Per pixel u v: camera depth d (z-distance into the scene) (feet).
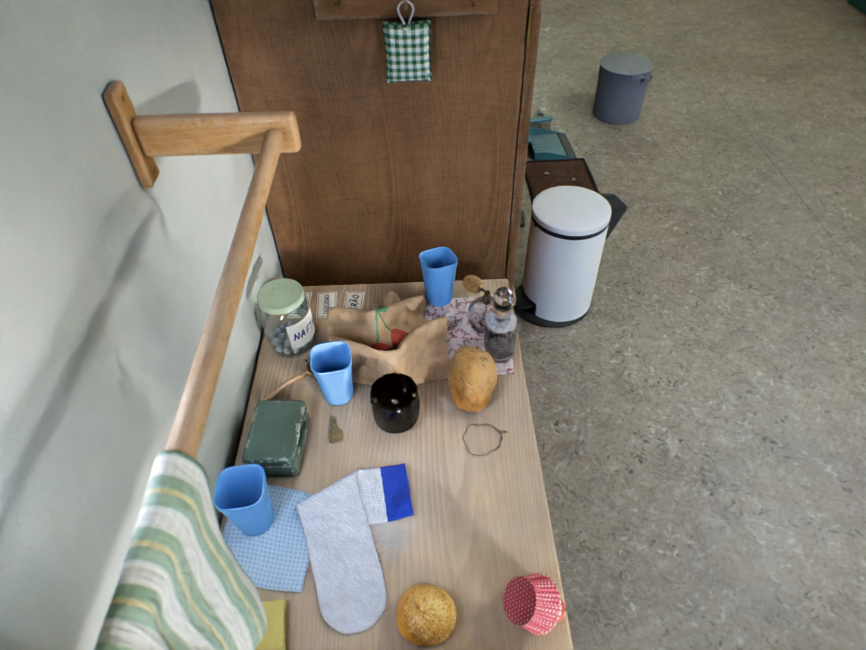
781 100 11.036
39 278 1.641
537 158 9.792
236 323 3.274
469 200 3.940
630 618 4.999
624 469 5.940
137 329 2.170
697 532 5.490
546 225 6.410
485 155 3.707
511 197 3.937
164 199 2.436
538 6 3.109
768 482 5.818
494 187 3.875
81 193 1.855
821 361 6.830
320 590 2.632
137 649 0.969
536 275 6.949
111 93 1.983
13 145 1.561
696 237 8.393
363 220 4.027
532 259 6.892
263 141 2.071
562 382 6.695
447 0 3.031
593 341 7.104
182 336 2.558
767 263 7.988
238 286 1.570
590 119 10.732
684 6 14.295
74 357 1.785
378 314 3.420
